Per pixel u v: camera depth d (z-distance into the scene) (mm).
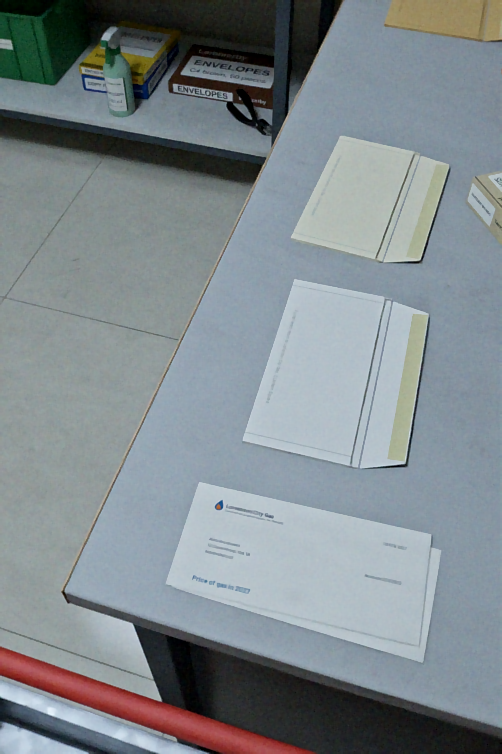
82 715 590
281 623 579
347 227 861
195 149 2076
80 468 1624
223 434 688
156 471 663
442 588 597
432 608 586
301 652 565
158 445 680
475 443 683
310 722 943
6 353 1825
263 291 802
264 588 593
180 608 586
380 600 587
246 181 2248
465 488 654
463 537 625
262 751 547
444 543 621
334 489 653
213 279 813
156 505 642
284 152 957
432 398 715
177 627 577
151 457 672
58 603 1435
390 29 1164
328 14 2185
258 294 799
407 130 991
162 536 624
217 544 617
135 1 2413
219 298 795
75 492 1587
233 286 806
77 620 1415
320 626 576
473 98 1042
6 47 2149
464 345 756
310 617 579
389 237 856
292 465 668
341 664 559
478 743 794
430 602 588
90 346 1840
